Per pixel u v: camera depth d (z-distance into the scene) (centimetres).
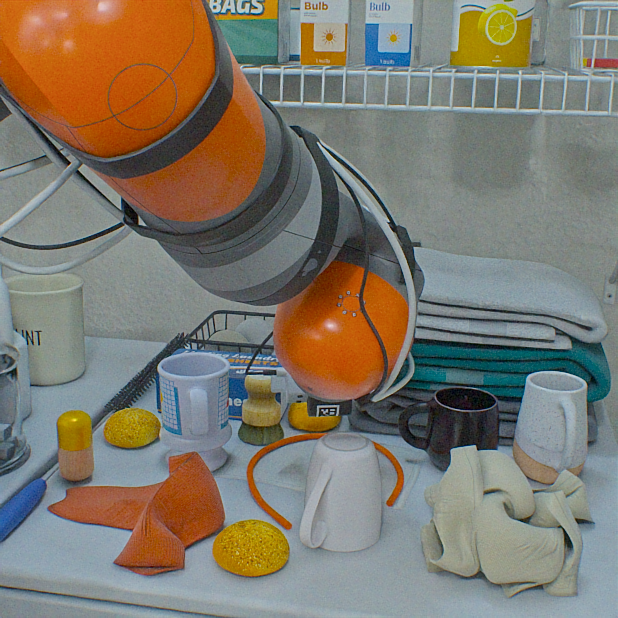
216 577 85.7
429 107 104.7
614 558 90.0
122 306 164.1
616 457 112.2
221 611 82.9
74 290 129.8
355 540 90.0
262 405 112.9
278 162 60.7
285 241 65.4
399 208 149.2
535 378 106.3
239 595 83.0
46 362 130.1
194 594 83.3
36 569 86.5
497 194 145.4
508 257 147.9
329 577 86.0
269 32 111.6
